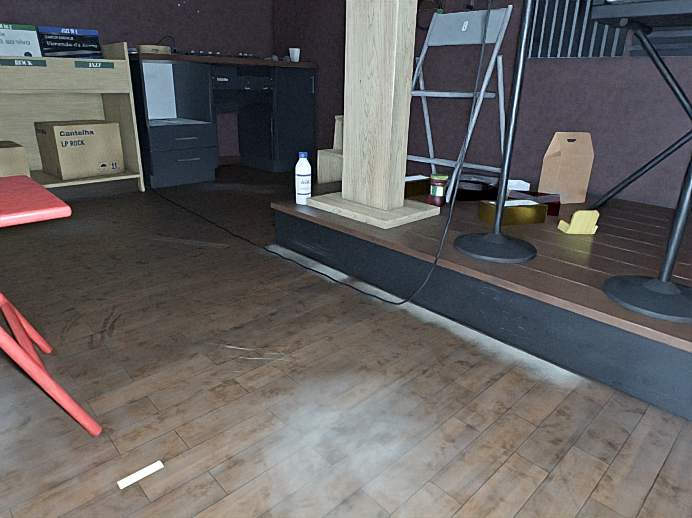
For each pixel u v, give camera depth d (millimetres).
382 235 1535
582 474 825
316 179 3312
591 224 1588
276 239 1975
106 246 1894
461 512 746
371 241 1535
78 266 1686
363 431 919
